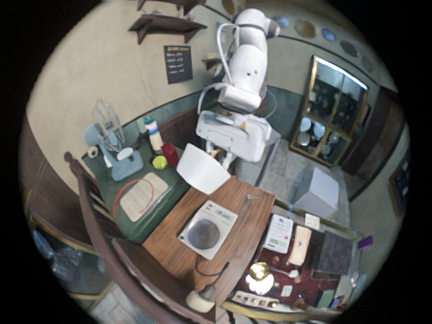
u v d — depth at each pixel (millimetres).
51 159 187
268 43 1247
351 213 959
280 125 2291
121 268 151
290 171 1763
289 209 458
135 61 453
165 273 246
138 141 676
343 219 972
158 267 257
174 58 672
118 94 488
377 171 534
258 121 214
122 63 389
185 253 333
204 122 307
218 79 257
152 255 312
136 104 640
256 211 446
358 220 710
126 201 405
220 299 207
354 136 1215
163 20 284
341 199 1226
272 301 166
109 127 364
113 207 378
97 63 249
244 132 226
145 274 166
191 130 1298
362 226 560
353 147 1329
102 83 355
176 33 525
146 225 390
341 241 248
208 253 307
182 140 1219
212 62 960
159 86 726
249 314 149
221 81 231
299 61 1191
